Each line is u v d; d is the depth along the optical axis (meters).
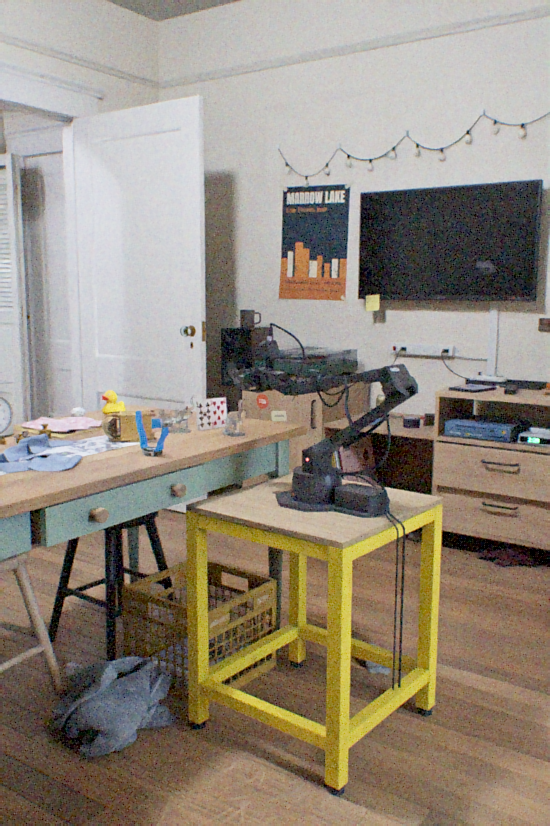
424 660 2.120
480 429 3.343
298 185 4.220
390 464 4.062
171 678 2.293
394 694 1.987
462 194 3.628
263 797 1.800
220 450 2.070
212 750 1.984
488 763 1.933
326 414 3.762
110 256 4.148
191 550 1.997
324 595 2.990
